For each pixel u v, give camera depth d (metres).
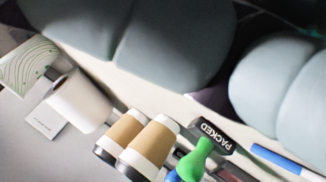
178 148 0.522
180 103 0.325
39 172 0.571
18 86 0.433
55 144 0.598
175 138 0.394
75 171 0.580
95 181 0.576
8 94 0.631
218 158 0.414
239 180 0.387
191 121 0.327
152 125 0.389
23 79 0.438
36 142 0.595
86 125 0.495
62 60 0.536
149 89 0.354
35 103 0.629
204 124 0.308
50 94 0.474
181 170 0.293
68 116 0.484
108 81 0.449
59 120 0.610
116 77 0.402
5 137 0.592
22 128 0.604
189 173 0.288
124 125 0.458
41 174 0.570
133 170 0.349
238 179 0.386
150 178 0.360
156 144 0.370
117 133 0.449
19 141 0.592
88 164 0.589
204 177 0.602
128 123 0.460
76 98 0.467
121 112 0.590
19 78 0.432
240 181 0.388
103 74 0.433
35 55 0.449
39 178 0.567
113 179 0.582
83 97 0.474
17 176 0.564
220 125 0.303
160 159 0.370
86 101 0.478
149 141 0.370
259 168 0.337
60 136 0.606
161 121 0.391
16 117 0.612
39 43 0.456
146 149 0.364
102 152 0.433
